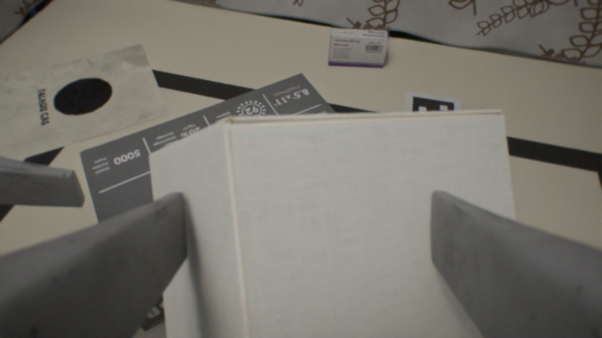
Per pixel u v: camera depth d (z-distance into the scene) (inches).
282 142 3.34
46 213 18.55
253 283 3.15
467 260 3.24
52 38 26.82
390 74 25.05
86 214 18.54
